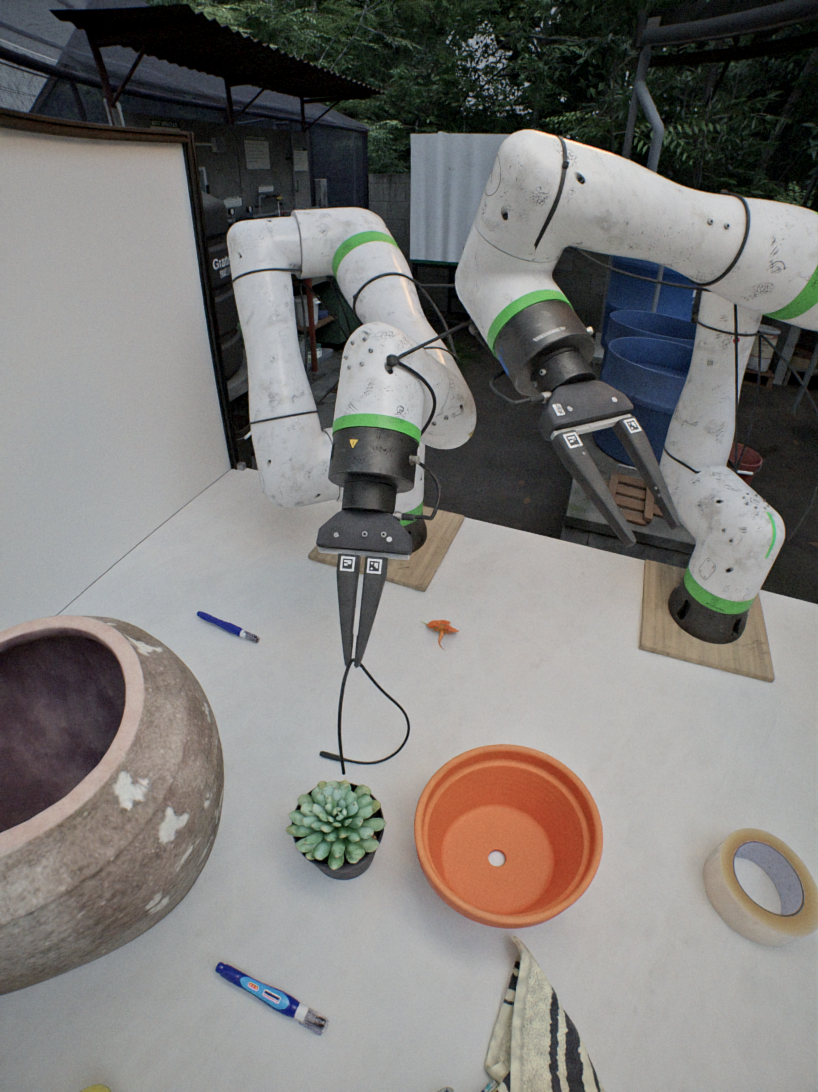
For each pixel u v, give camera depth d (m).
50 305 0.752
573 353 0.513
